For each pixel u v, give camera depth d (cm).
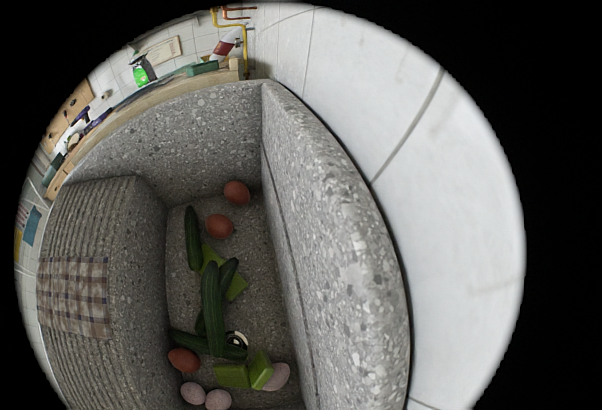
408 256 6.3
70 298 10.8
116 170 20.5
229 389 27.7
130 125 13.4
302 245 14.8
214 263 27.2
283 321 33.1
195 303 33.8
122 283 19.5
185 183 33.6
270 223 36.4
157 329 26.2
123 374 12.7
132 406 10.1
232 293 33.0
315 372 15.5
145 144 19.0
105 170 18.5
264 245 38.1
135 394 12.0
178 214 40.5
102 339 12.9
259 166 34.2
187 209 37.4
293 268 19.4
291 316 27.2
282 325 32.9
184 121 18.2
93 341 11.6
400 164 5.3
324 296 10.9
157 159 23.7
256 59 21.5
